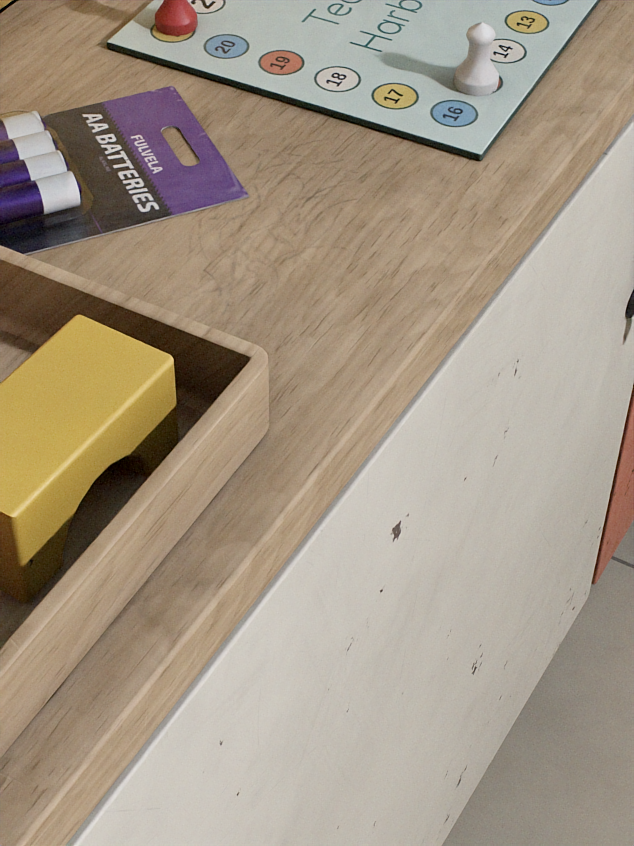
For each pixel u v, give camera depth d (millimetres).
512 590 875
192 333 529
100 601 471
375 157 658
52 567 490
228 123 673
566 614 1055
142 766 490
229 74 692
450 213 633
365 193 641
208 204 632
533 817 1070
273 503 523
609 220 758
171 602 494
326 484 543
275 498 525
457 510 709
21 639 439
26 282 556
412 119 671
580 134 672
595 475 964
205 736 530
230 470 524
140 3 739
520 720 1124
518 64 701
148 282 600
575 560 1010
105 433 486
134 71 700
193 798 542
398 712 750
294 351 575
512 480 780
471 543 754
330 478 544
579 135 671
